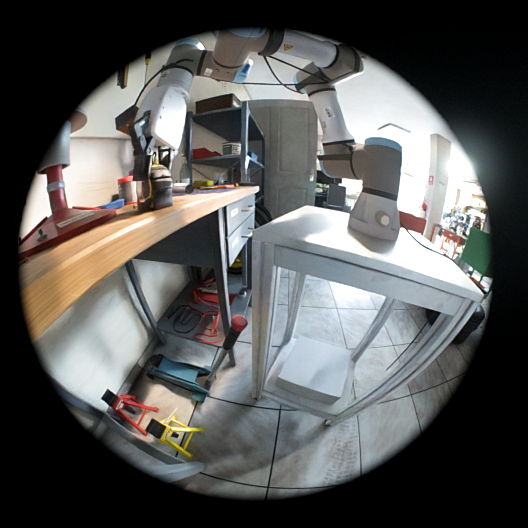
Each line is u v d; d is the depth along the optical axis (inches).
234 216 21.96
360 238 10.01
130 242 5.68
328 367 21.92
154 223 7.07
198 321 35.16
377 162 8.76
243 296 43.27
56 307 2.38
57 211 5.63
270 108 58.98
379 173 9.01
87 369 13.97
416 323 36.94
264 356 15.87
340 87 53.02
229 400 24.66
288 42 3.68
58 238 4.53
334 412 17.34
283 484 9.61
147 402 20.82
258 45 3.82
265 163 74.16
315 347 25.82
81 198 13.85
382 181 9.11
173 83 5.44
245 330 41.54
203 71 6.15
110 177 18.13
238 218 24.03
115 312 22.62
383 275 7.38
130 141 19.30
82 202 14.20
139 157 6.73
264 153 65.82
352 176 12.21
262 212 64.46
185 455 12.71
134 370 24.93
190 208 10.24
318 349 25.37
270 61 40.29
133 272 25.25
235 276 64.48
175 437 14.54
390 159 7.99
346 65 4.76
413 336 32.80
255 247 10.81
